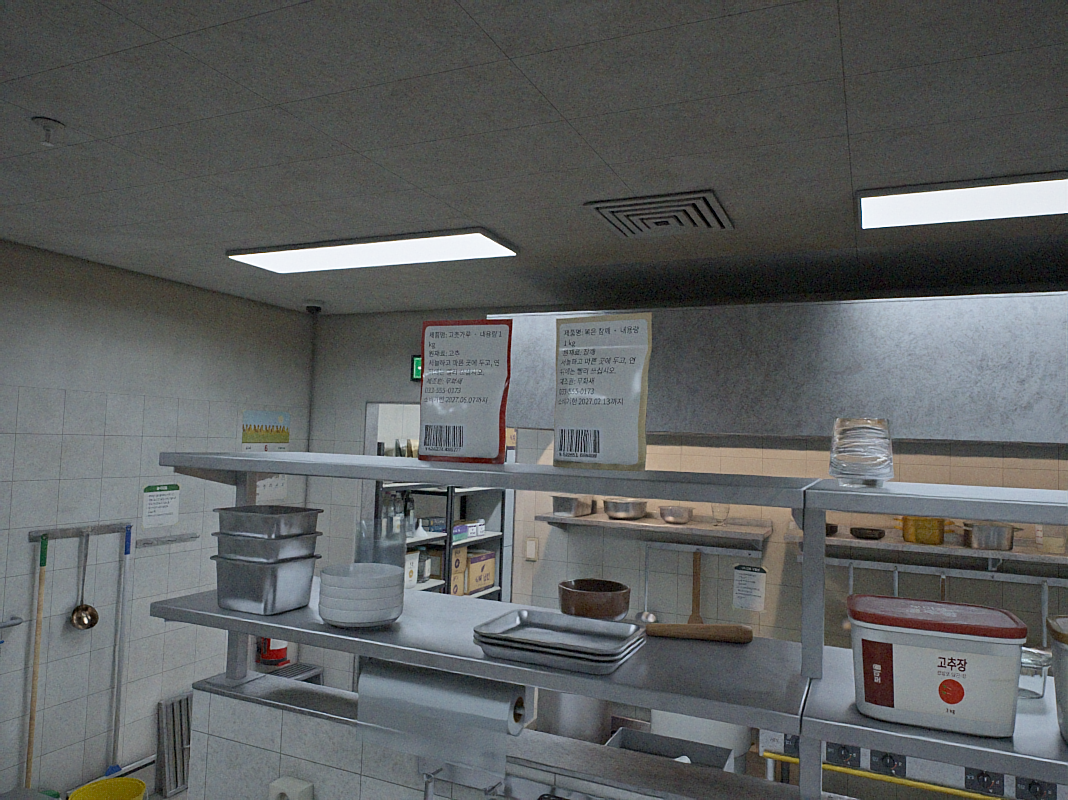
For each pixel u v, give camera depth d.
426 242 2.800
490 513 6.494
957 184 2.046
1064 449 3.140
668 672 1.158
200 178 2.250
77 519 3.398
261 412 4.413
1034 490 1.184
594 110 1.693
